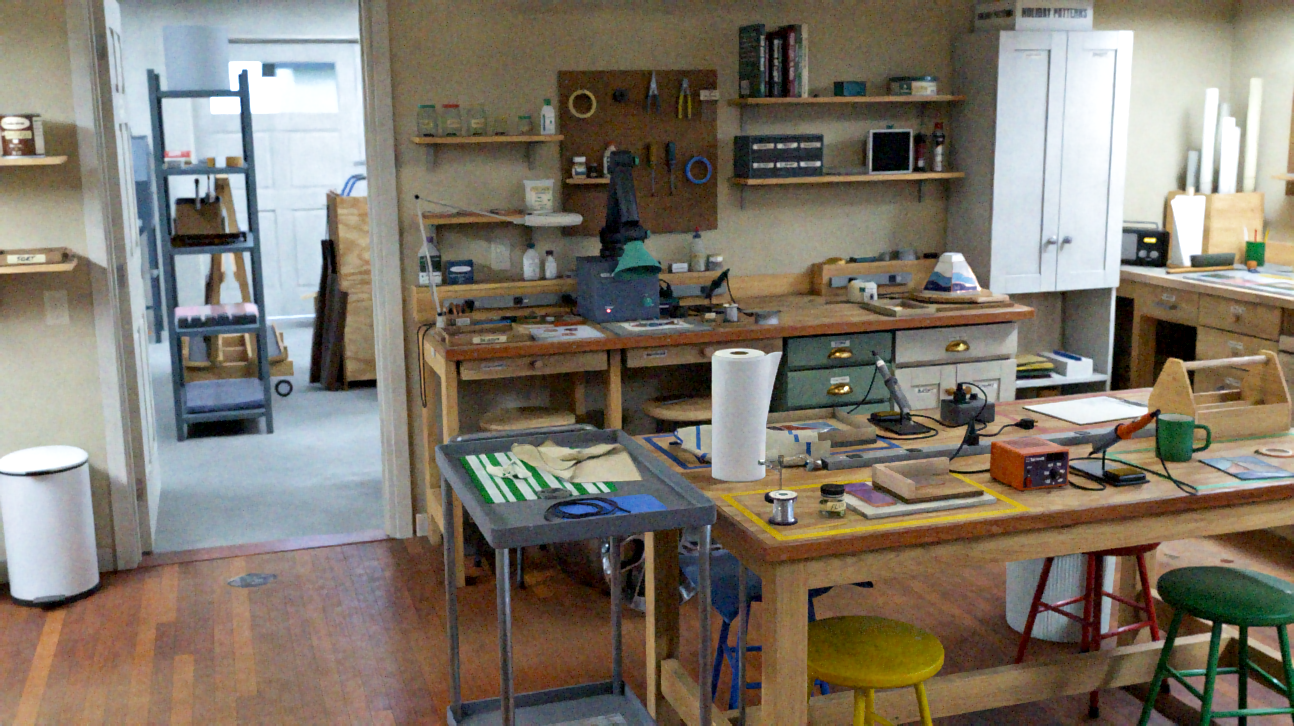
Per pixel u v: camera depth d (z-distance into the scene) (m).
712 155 5.074
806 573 2.552
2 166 4.348
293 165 10.121
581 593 4.390
